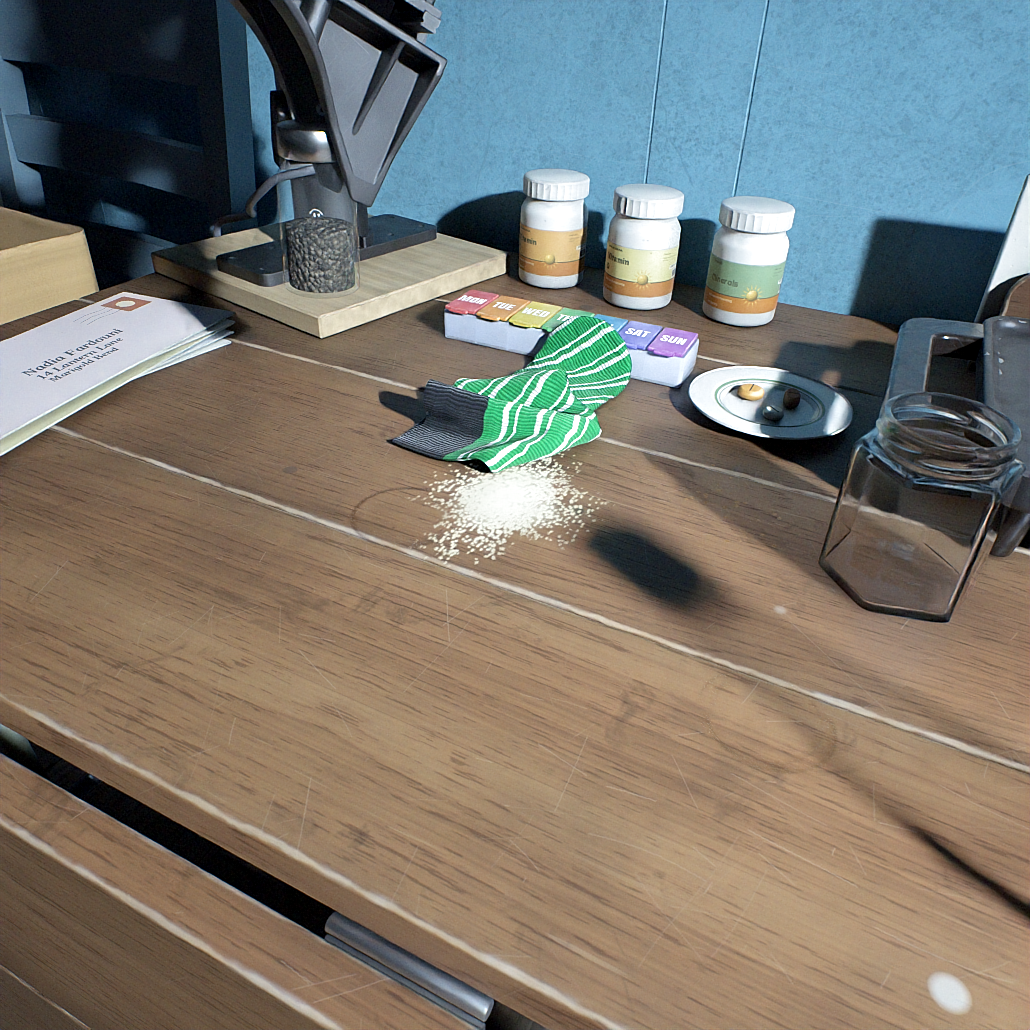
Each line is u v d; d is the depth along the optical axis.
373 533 0.414
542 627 0.360
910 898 0.261
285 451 0.478
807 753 0.308
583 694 0.328
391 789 0.288
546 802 0.286
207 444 0.481
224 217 0.798
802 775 0.299
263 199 0.940
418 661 0.340
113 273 1.117
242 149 0.829
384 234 0.749
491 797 0.287
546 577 0.389
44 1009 0.430
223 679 0.328
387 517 0.426
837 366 0.608
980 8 0.574
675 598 0.380
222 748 0.300
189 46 0.803
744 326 0.666
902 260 0.673
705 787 0.293
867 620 0.372
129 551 0.395
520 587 0.383
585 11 0.690
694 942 0.247
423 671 0.336
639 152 0.726
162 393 0.533
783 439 0.511
